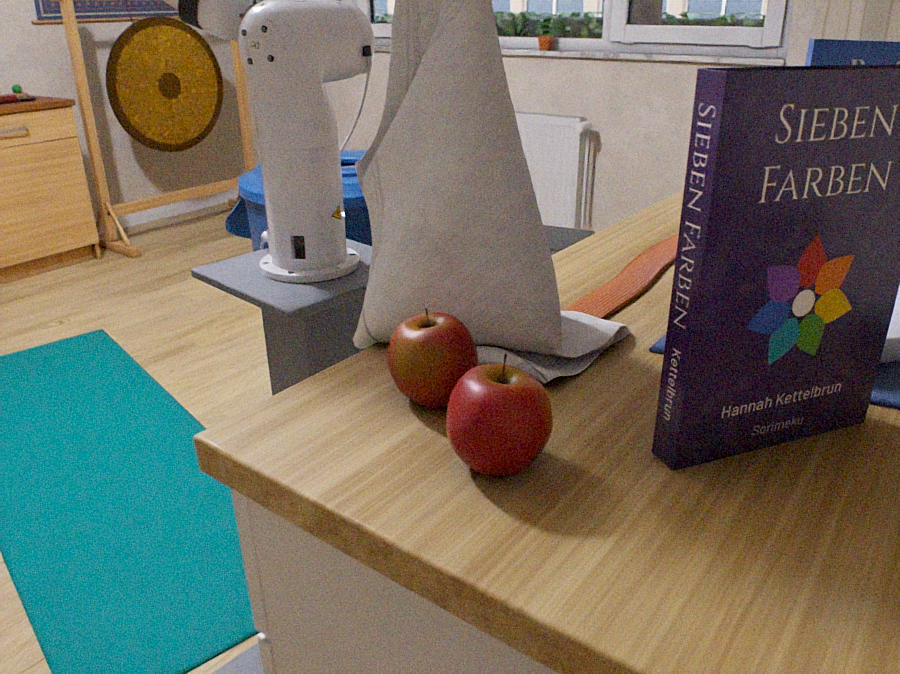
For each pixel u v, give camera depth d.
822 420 0.448
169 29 3.788
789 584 0.334
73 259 3.615
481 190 0.501
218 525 1.757
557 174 3.468
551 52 3.343
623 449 0.441
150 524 1.760
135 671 1.359
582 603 0.326
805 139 0.358
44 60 3.660
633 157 3.305
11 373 2.511
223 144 4.656
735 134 0.343
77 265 3.613
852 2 2.418
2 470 1.970
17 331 2.860
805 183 0.369
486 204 0.503
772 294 0.391
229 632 1.449
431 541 0.366
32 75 3.632
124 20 3.927
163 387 2.409
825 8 2.501
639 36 3.154
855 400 0.452
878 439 0.446
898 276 0.422
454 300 0.527
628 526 0.375
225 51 4.496
